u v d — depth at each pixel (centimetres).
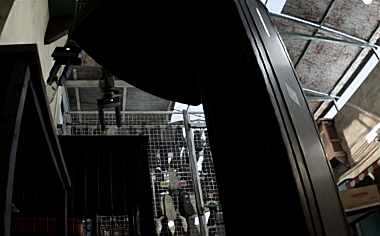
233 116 46.6
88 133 387.1
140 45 77.4
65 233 93.5
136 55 80.1
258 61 47.3
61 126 368.0
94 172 153.7
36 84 61.7
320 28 641.4
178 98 97.0
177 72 87.4
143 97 492.0
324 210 40.4
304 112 55.3
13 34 181.5
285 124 43.4
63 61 108.6
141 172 123.7
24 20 204.4
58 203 98.4
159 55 81.2
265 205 38.3
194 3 62.7
